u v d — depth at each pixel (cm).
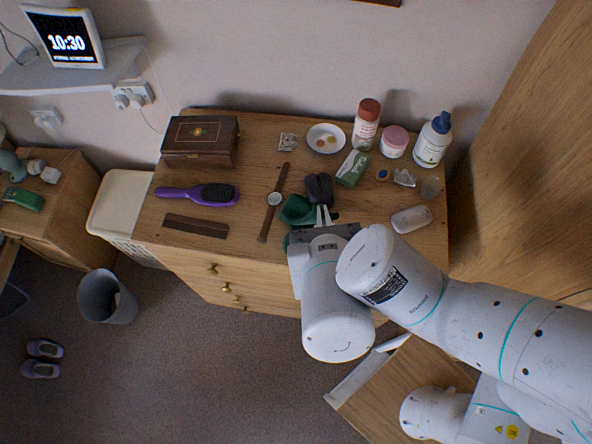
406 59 75.0
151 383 143.6
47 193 117.1
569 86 46.4
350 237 61.1
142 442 130.3
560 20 49.1
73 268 159.8
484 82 74.8
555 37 50.1
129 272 167.5
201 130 86.4
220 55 82.5
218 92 95.7
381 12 64.4
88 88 69.5
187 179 89.4
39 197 111.1
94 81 69.4
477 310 34.1
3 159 110.1
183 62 85.6
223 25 73.4
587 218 41.0
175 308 159.9
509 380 28.2
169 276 166.8
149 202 86.7
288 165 90.4
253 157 92.0
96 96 100.5
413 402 78.4
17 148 138.7
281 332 155.2
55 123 110.6
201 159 86.9
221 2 67.1
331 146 92.3
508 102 69.9
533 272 55.0
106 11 69.1
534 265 55.0
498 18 57.6
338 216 76.5
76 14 58.3
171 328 155.6
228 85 92.7
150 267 168.8
